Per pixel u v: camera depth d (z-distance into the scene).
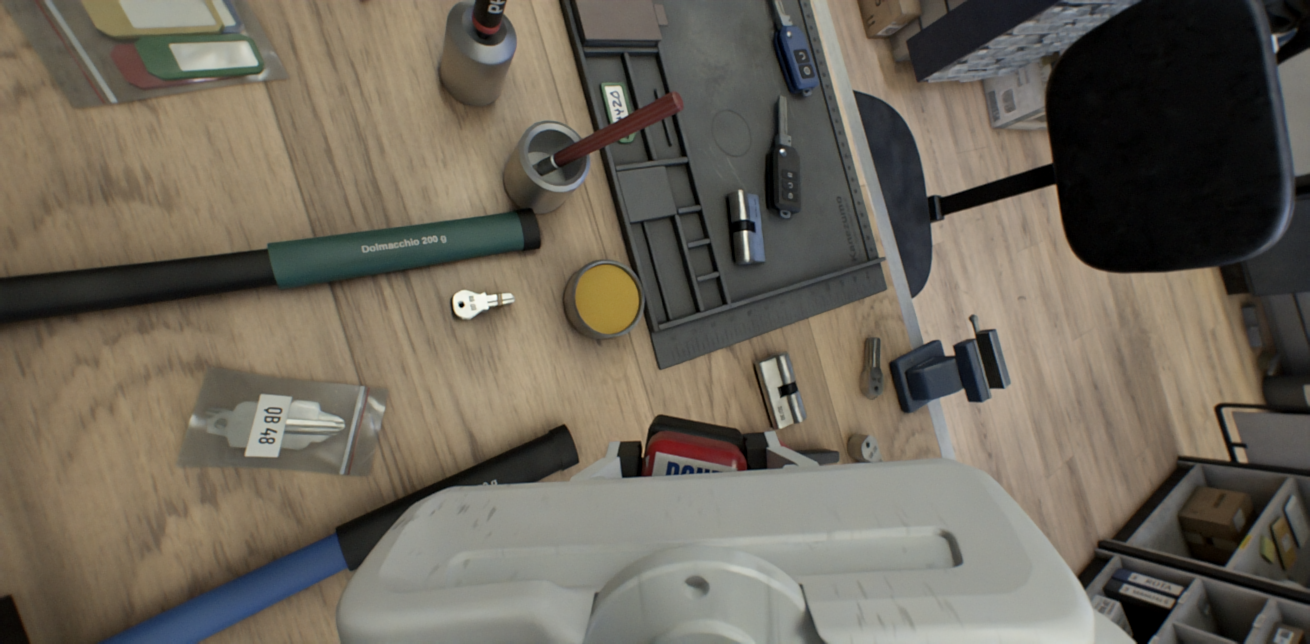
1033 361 2.149
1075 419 2.250
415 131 0.339
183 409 0.270
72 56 0.267
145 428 0.263
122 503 0.257
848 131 0.541
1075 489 2.183
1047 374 2.188
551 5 0.396
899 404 0.530
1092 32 0.858
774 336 0.462
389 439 0.312
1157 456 2.555
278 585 0.267
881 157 1.021
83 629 0.248
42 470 0.247
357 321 0.311
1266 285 3.020
